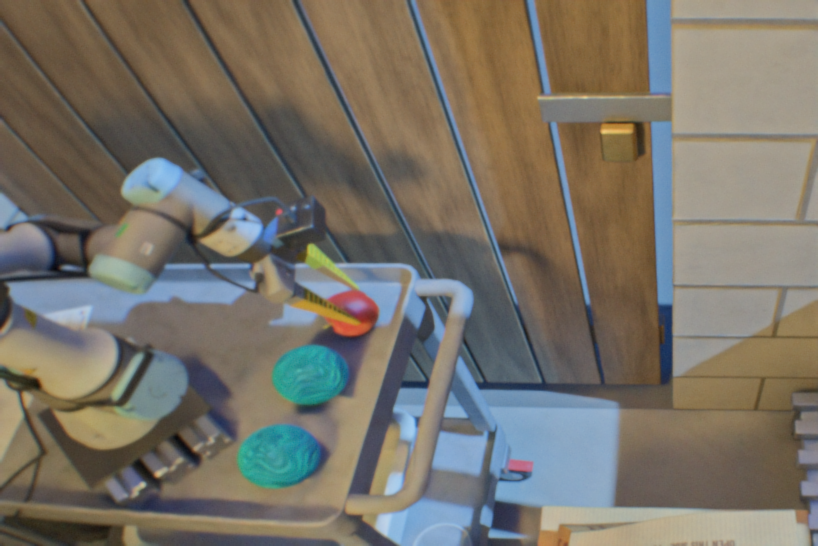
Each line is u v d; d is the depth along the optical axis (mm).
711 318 1414
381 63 936
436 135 1055
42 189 1165
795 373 1616
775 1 794
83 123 1030
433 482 1492
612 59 927
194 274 1066
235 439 903
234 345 1004
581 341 1602
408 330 997
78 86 960
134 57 918
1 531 868
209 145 1074
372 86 971
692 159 1027
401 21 876
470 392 1346
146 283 699
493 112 1013
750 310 1385
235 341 1009
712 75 892
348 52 919
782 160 1023
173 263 1365
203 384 961
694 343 1505
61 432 861
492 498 1458
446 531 1421
